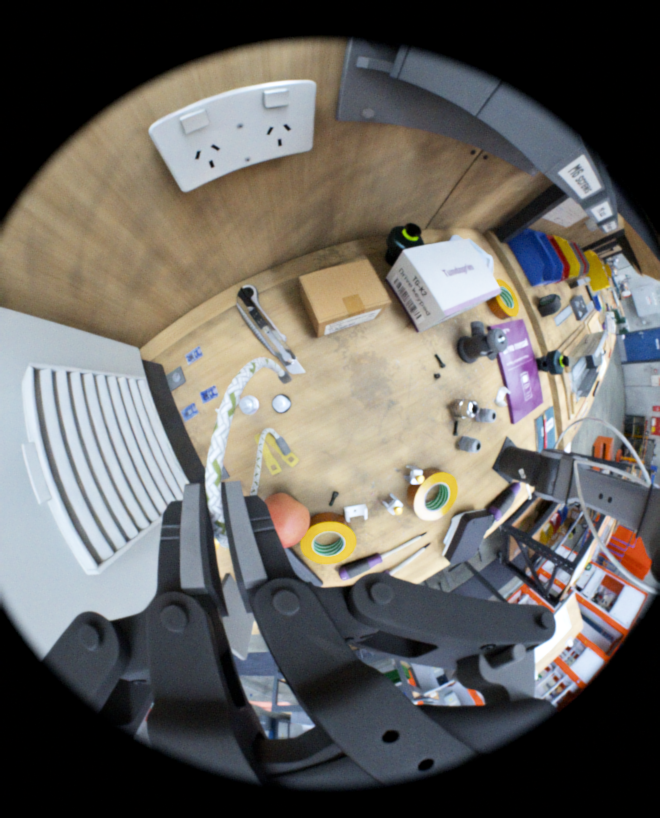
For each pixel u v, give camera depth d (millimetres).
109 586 62
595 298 363
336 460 316
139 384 177
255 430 306
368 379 313
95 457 93
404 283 267
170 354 288
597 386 370
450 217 269
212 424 300
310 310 263
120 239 93
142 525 112
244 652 200
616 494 72
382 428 319
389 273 283
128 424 142
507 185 137
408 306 294
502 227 280
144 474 141
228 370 298
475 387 328
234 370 299
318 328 264
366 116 56
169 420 260
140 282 165
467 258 229
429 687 907
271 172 117
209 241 178
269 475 310
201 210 127
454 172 138
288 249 267
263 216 180
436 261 225
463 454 333
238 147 61
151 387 240
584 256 295
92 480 83
